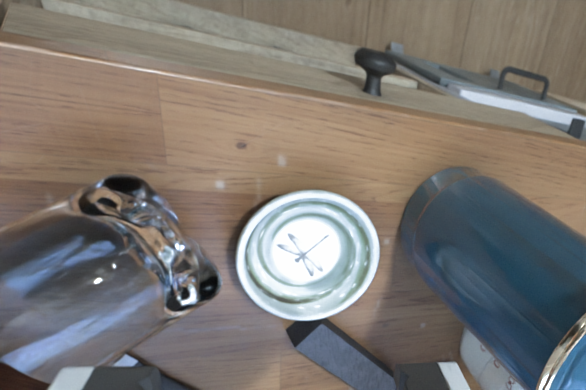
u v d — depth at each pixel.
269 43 0.793
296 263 0.337
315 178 0.317
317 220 0.326
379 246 0.374
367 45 0.973
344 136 0.311
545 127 0.516
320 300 0.359
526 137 0.386
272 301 0.334
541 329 0.259
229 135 0.277
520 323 0.271
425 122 0.334
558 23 1.163
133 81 0.241
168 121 0.258
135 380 0.090
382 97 0.398
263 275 0.327
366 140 0.320
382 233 0.369
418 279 0.415
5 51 0.212
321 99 0.291
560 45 1.201
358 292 0.363
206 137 0.271
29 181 0.243
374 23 0.957
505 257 0.287
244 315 0.349
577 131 0.795
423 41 1.025
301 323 0.369
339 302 0.362
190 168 0.276
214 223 0.301
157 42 0.335
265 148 0.290
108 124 0.245
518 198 0.327
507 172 0.397
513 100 0.844
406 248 0.375
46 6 0.481
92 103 0.238
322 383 0.428
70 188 0.253
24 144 0.233
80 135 0.242
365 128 0.315
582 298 0.251
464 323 0.332
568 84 1.282
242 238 0.293
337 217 0.330
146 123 0.253
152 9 0.696
